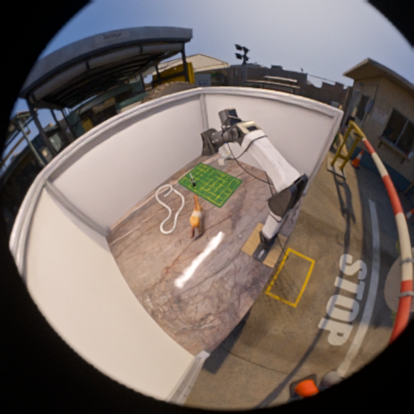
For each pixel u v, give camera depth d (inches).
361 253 40.45
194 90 30.68
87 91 40.80
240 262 22.36
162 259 22.25
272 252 22.94
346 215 58.79
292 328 25.28
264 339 23.74
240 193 34.83
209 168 42.49
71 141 150.84
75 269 7.23
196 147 45.06
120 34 12.49
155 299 15.96
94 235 19.08
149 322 11.31
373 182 76.94
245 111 31.42
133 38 16.68
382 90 40.93
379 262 32.33
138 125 24.31
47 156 58.66
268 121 29.50
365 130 75.71
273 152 12.63
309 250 48.79
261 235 21.20
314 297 32.96
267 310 32.86
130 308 11.22
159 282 18.66
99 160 19.18
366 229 49.17
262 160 13.36
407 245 8.06
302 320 26.89
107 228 24.49
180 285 18.77
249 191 35.24
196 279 19.89
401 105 32.14
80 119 42.69
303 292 35.75
